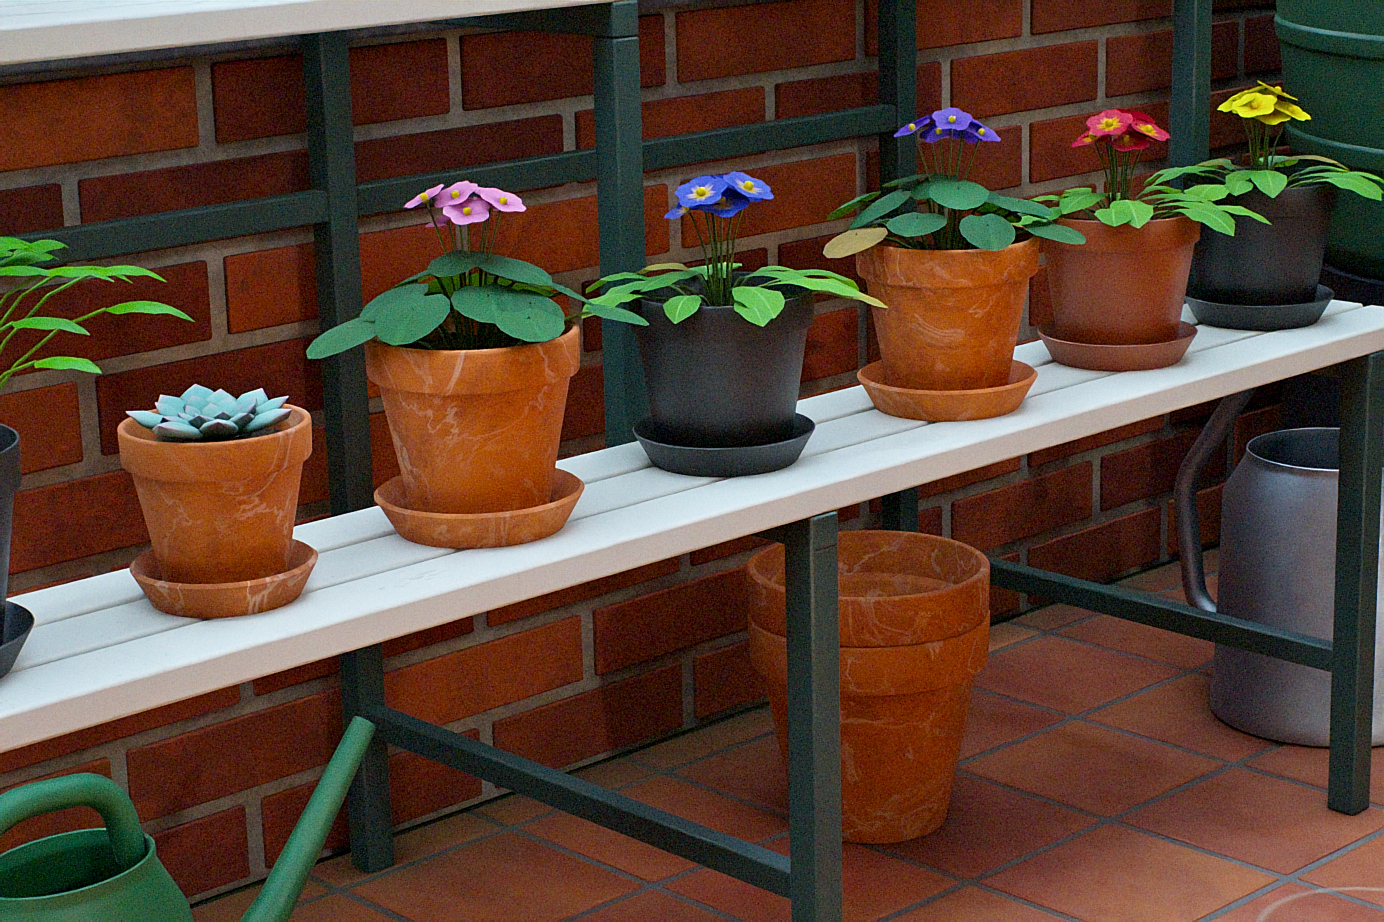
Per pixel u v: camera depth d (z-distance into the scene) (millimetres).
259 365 1775
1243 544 2052
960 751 2054
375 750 1839
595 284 1518
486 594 1318
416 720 1803
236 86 1728
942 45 2183
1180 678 2203
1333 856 1845
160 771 1773
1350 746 1899
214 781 1805
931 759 1868
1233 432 2561
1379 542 2004
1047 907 1774
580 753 2034
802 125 2029
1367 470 1848
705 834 1599
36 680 1182
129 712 1186
